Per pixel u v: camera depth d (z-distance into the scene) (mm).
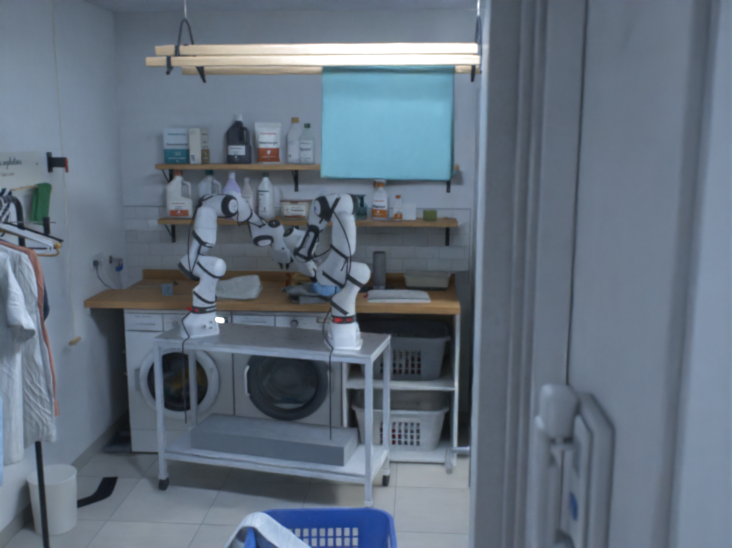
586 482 705
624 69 681
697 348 507
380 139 2927
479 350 1046
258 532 3025
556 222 877
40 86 3665
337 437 3784
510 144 979
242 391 4236
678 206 503
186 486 3959
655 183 548
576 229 876
